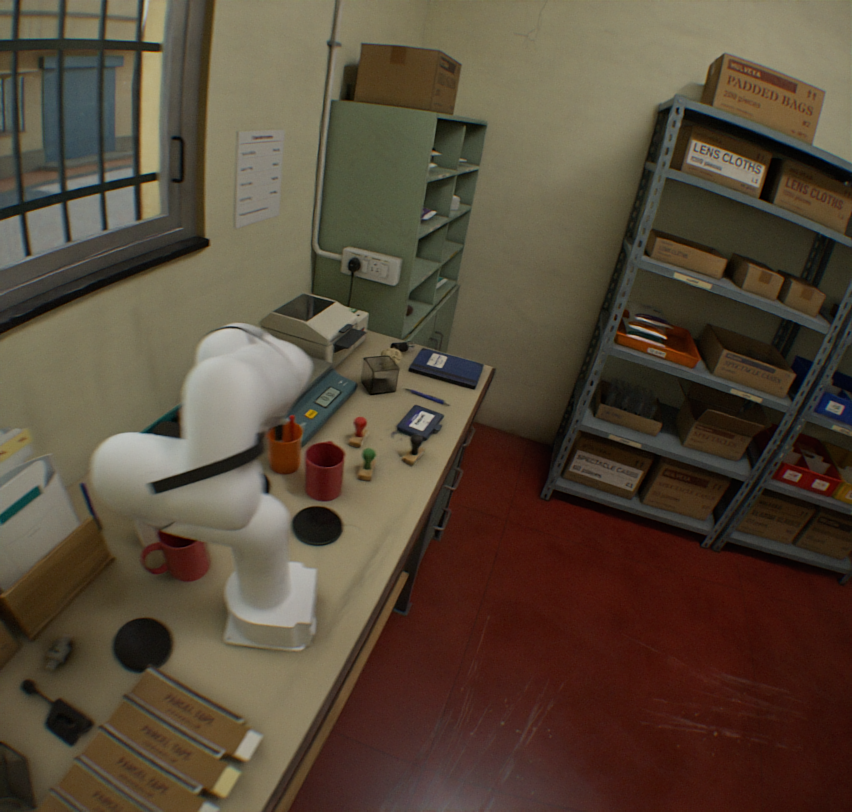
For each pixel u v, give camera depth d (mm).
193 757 497
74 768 430
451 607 1696
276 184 1321
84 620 649
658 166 1461
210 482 397
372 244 1588
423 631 1594
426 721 1304
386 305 1676
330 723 1062
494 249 2267
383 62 1340
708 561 1999
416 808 1058
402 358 1561
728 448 1911
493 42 1813
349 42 1381
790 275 1634
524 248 2214
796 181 1349
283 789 505
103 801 407
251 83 1056
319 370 1295
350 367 1468
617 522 2183
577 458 2177
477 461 2455
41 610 603
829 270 1707
